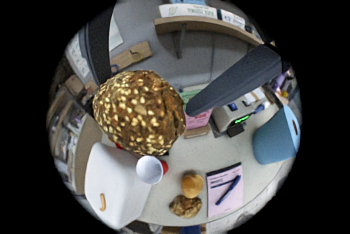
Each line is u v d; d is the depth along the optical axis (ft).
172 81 1.397
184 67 1.176
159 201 0.499
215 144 0.805
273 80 0.713
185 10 0.182
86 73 0.610
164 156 0.854
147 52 0.804
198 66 1.175
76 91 4.609
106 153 0.449
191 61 1.085
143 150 0.168
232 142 0.750
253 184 0.294
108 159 0.398
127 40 0.573
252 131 0.717
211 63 1.119
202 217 0.259
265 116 0.728
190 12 0.200
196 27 0.429
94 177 0.264
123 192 0.259
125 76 0.168
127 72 0.190
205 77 1.395
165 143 0.189
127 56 0.758
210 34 0.627
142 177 0.471
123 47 0.643
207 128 0.777
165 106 0.196
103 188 0.218
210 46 0.826
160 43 0.762
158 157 0.857
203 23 0.268
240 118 0.576
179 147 0.888
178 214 0.312
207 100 0.214
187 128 0.799
